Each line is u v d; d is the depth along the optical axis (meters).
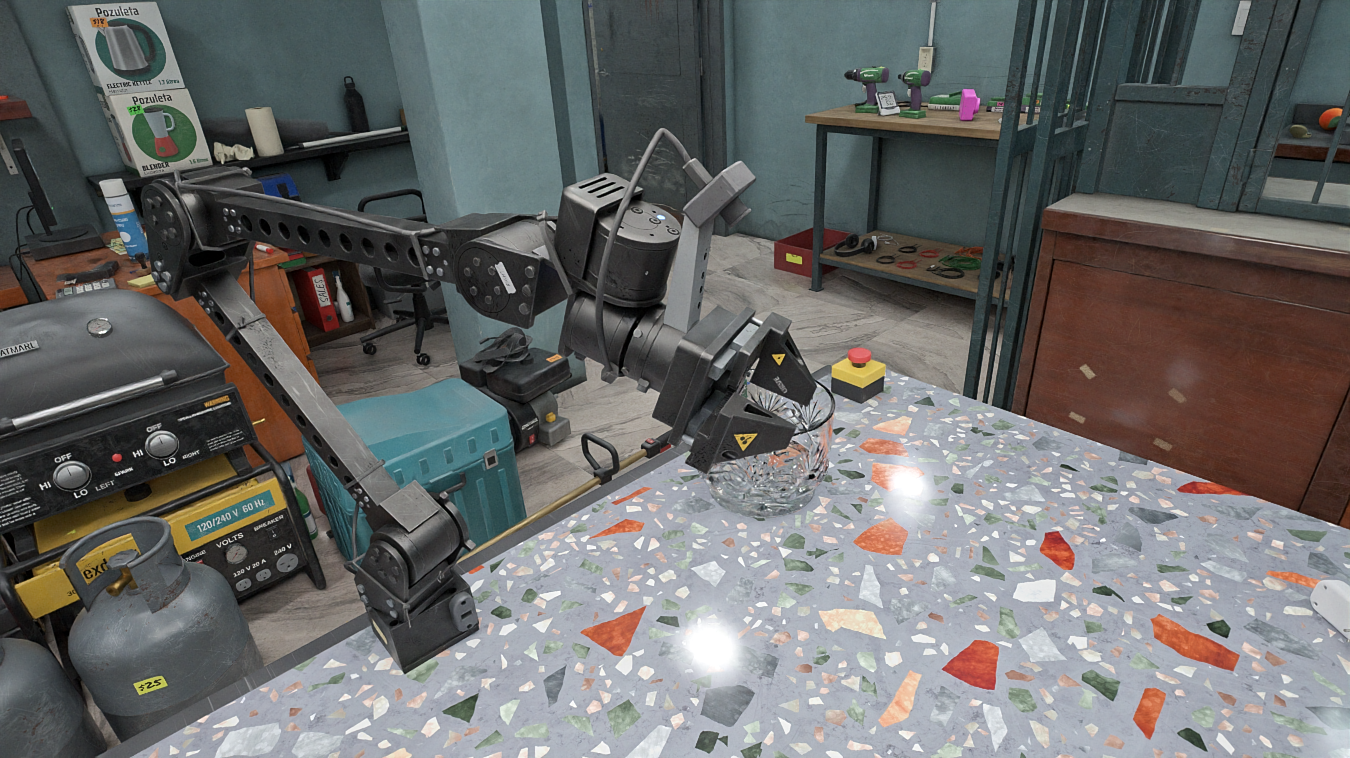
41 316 1.698
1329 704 0.733
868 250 3.812
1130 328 1.592
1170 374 1.568
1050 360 1.745
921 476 1.107
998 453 1.149
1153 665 0.786
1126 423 1.670
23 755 1.389
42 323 1.674
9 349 1.598
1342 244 1.303
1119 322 1.604
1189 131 1.528
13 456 1.584
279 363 0.775
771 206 4.726
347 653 0.863
